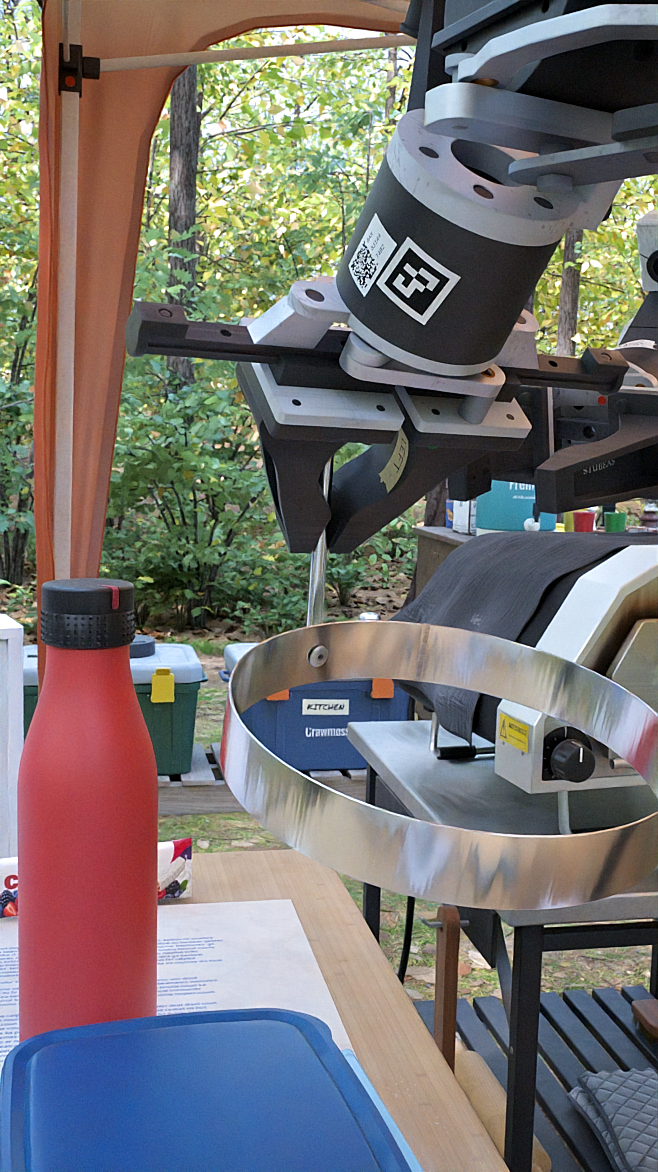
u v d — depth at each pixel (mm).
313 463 397
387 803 1763
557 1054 1930
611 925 1349
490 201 327
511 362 403
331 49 2138
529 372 409
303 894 892
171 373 13569
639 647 1314
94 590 586
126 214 2159
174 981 744
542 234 334
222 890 896
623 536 1577
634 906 1297
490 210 324
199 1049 531
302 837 343
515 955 1330
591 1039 1981
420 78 353
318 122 33552
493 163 356
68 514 2148
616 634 1330
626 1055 1932
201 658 6527
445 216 328
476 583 1628
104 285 2157
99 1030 547
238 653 4038
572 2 284
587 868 336
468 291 342
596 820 1543
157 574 7305
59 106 2091
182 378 13297
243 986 740
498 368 386
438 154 336
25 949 607
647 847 351
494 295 345
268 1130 471
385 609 8447
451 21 326
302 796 340
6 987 731
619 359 424
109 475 2225
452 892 330
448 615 1641
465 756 1824
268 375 371
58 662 594
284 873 934
